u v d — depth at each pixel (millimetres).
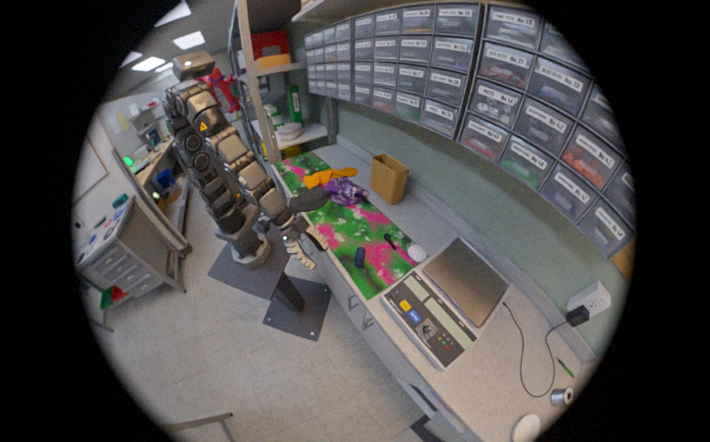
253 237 622
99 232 569
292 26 808
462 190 536
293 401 813
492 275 409
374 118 725
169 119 233
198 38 1800
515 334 348
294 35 853
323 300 1302
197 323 1080
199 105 196
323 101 991
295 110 989
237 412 691
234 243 539
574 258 265
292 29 829
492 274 411
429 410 687
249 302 1265
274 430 652
